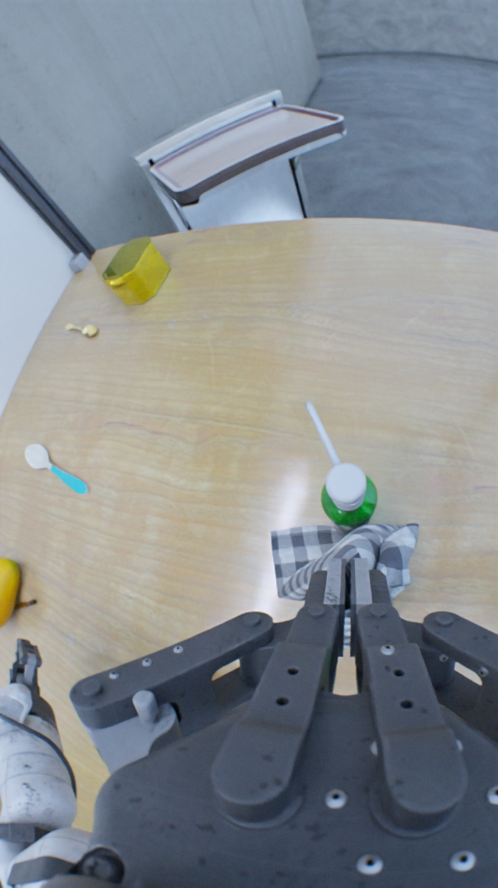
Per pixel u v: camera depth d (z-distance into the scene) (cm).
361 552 14.9
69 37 42.3
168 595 42.1
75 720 39.0
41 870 7.0
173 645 8.0
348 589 12.1
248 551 41.2
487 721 5.6
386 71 259.9
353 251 52.4
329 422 43.7
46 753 19.2
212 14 86.6
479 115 180.4
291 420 45.3
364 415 42.7
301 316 50.5
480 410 38.6
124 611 42.9
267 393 47.6
